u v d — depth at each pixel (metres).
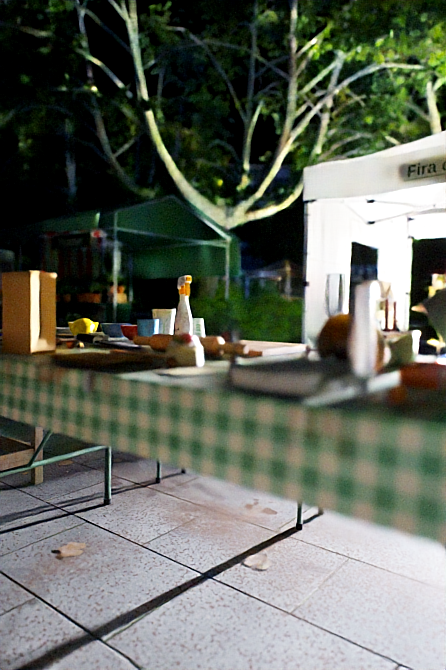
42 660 1.176
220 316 7.449
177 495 2.205
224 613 1.368
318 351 0.931
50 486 2.286
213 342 1.203
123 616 1.346
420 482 0.549
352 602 1.429
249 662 1.182
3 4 8.386
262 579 1.541
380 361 0.871
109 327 1.813
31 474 2.317
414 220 7.020
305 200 4.723
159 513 2.013
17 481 2.343
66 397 0.962
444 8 8.158
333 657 1.203
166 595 1.447
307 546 1.758
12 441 2.439
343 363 0.839
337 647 1.239
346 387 0.766
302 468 0.642
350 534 1.856
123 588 1.479
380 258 6.327
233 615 1.360
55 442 3.006
